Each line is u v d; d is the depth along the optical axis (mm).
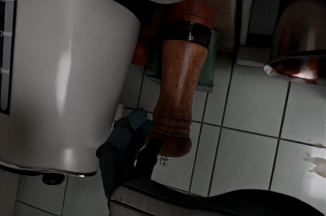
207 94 473
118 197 111
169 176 487
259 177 438
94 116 232
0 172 547
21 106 205
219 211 79
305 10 188
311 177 415
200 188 468
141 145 199
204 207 85
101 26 215
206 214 82
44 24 196
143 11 282
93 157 237
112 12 219
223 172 457
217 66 467
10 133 209
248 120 447
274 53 218
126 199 108
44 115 208
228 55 462
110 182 132
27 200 588
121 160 151
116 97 261
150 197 104
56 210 562
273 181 432
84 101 221
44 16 195
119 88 262
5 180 563
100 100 233
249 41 379
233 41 384
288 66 279
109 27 221
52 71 203
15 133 208
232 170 452
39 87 203
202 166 468
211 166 463
